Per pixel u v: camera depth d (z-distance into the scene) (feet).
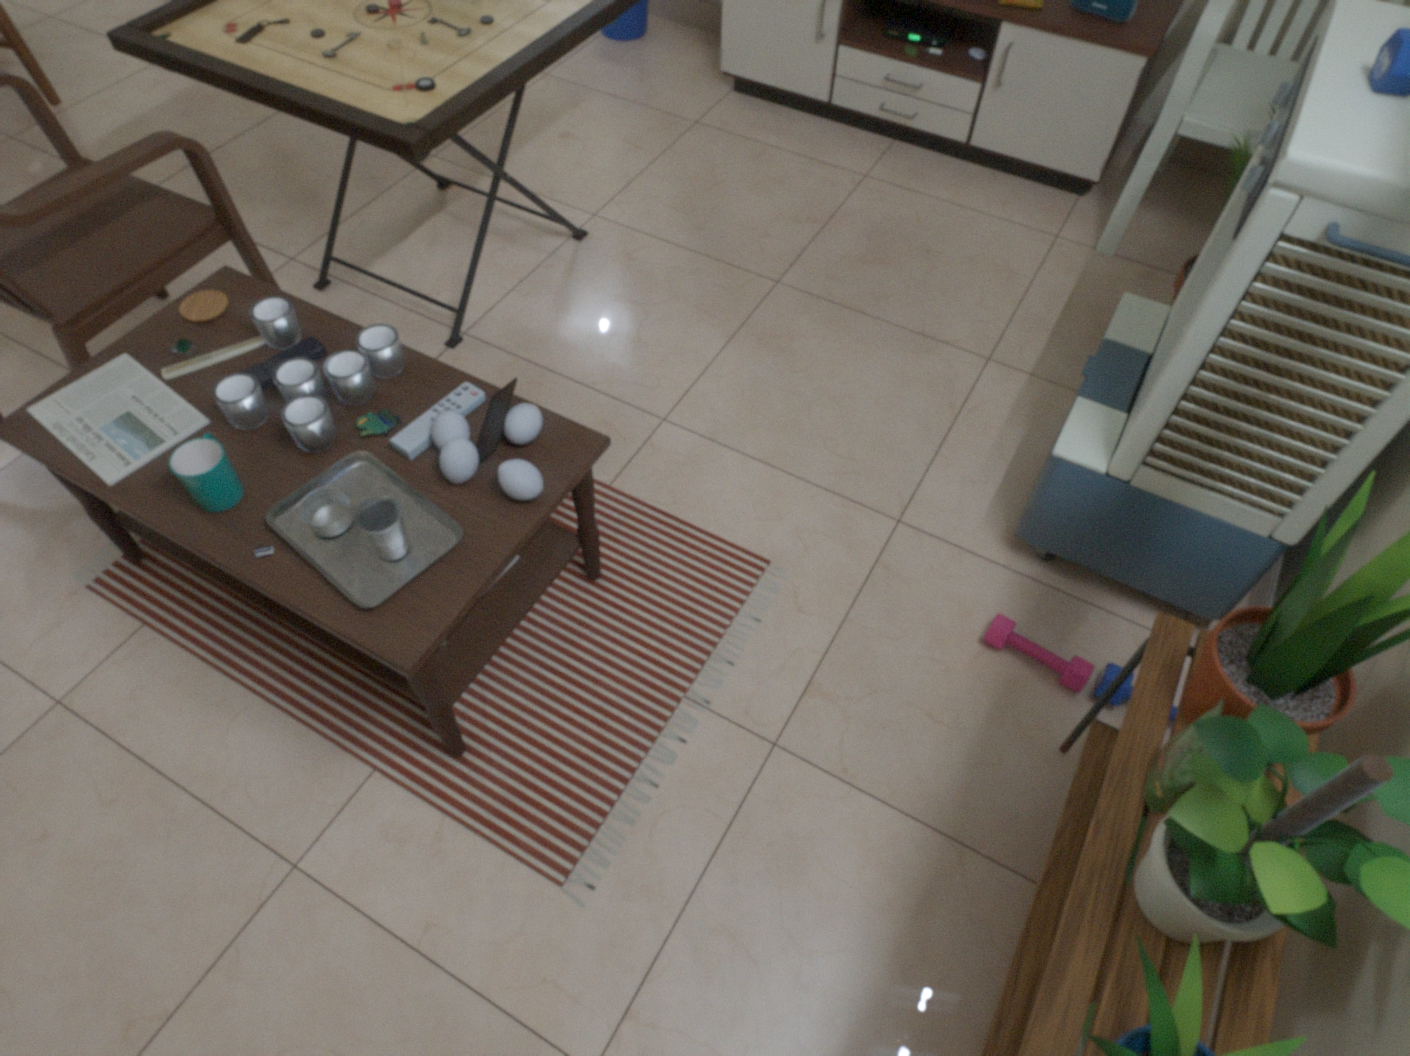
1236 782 3.172
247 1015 4.677
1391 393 4.342
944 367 7.670
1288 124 4.277
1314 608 3.677
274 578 4.653
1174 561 5.706
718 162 9.498
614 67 10.677
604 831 5.264
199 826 5.257
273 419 5.322
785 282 8.322
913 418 7.306
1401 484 4.733
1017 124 8.877
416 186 9.158
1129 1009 3.423
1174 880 3.292
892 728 5.686
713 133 9.837
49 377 7.448
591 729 5.636
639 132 9.828
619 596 6.227
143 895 5.024
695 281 8.312
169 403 5.357
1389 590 3.412
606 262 8.462
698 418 7.272
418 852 5.185
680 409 7.330
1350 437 4.616
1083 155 8.766
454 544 4.717
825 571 6.396
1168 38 8.887
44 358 7.582
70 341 5.766
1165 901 3.400
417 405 5.407
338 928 4.935
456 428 5.047
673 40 11.099
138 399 5.373
